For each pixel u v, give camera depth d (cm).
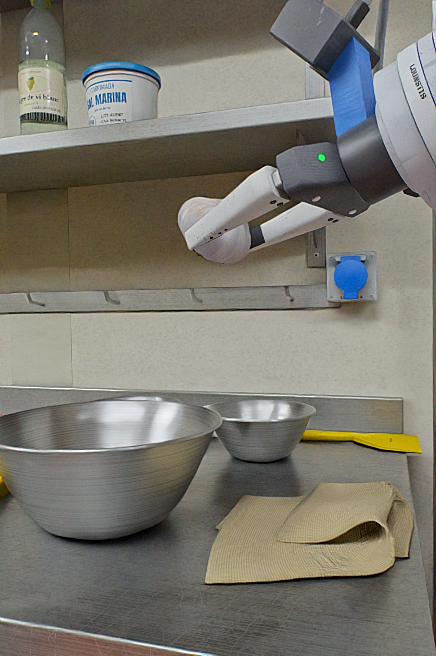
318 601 39.8
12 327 113.6
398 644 34.6
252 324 98.9
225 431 74.0
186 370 102.9
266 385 98.5
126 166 92.6
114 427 65.9
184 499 61.5
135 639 35.6
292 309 96.7
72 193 108.5
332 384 95.1
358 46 36.1
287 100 95.6
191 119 75.7
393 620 37.3
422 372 90.8
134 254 105.1
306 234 95.5
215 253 42.0
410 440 84.3
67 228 109.0
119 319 106.5
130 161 89.5
